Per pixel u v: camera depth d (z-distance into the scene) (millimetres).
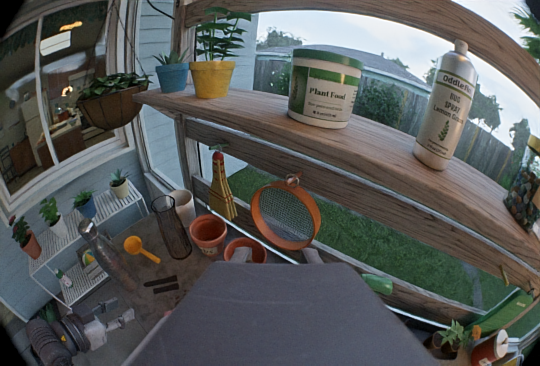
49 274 606
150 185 1397
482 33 87
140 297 371
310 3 227
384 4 168
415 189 145
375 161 159
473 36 104
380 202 331
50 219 509
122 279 336
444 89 125
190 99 301
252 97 337
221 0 297
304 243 424
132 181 1301
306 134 190
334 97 190
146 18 778
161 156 1479
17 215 340
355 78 182
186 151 625
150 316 337
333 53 160
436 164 160
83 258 781
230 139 484
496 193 149
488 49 95
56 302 578
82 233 238
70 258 835
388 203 321
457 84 110
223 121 243
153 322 326
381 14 181
